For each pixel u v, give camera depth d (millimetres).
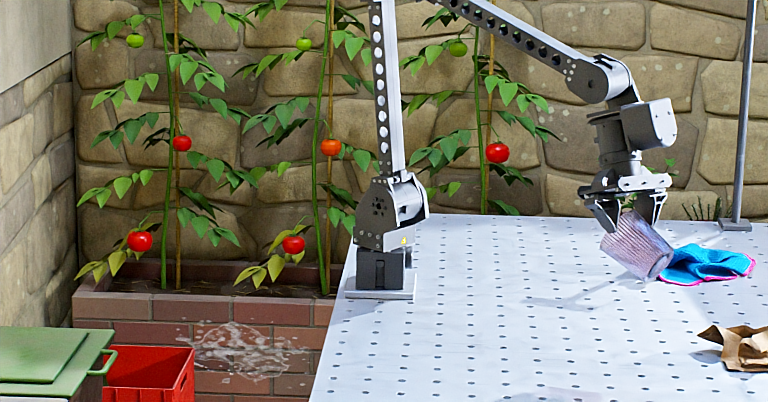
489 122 4127
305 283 4352
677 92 4237
